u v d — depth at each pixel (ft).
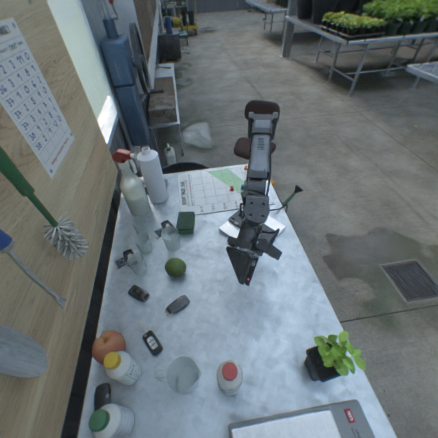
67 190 2.113
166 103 8.688
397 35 11.439
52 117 2.032
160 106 8.526
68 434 2.025
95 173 2.785
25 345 1.243
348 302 5.324
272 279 2.535
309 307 2.313
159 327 2.247
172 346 2.129
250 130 2.460
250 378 1.939
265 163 2.146
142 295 2.419
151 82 6.087
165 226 3.057
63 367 1.719
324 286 5.610
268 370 1.971
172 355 2.080
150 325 2.263
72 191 2.198
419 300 5.285
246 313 2.302
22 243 1.493
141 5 7.181
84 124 2.665
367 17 11.647
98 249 2.581
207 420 1.772
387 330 4.893
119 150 2.648
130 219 3.229
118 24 5.094
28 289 1.489
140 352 2.106
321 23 14.071
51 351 1.618
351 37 11.093
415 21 11.038
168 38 18.121
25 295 1.458
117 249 2.894
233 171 3.839
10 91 1.578
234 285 2.507
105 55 4.305
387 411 4.033
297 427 1.546
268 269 2.619
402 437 3.811
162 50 18.609
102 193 2.915
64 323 1.801
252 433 1.536
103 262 3.363
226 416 1.782
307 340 2.113
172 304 2.343
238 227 2.978
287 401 1.827
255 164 2.151
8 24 1.654
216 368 1.998
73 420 2.212
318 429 1.536
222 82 15.478
